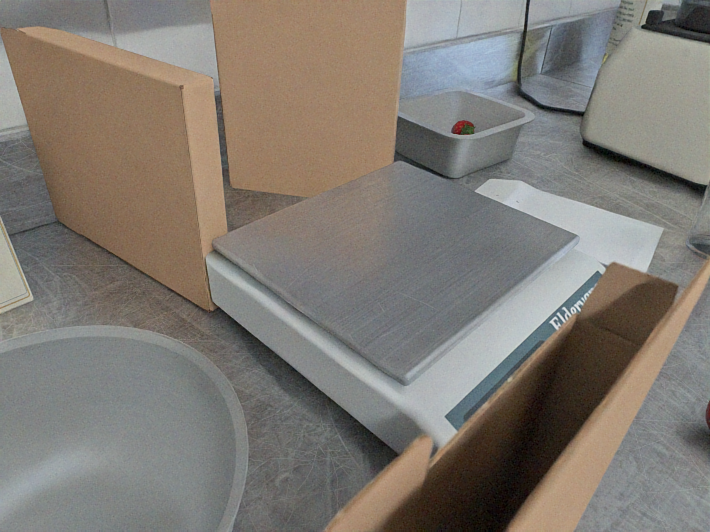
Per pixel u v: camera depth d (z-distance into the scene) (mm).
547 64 1160
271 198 646
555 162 772
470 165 709
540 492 74
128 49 575
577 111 943
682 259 576
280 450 359
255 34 552
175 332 448
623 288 161
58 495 323
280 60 563
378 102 571
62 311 463
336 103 579
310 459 355
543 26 1081
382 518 119
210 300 463
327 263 406
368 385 335
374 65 549
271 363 424
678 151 709
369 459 357
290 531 315
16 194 541
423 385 331
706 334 477
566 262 450
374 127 587
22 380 316
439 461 133
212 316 467
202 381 304
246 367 419
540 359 167
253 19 543
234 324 460
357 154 609
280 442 365
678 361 447
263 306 394
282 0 528
